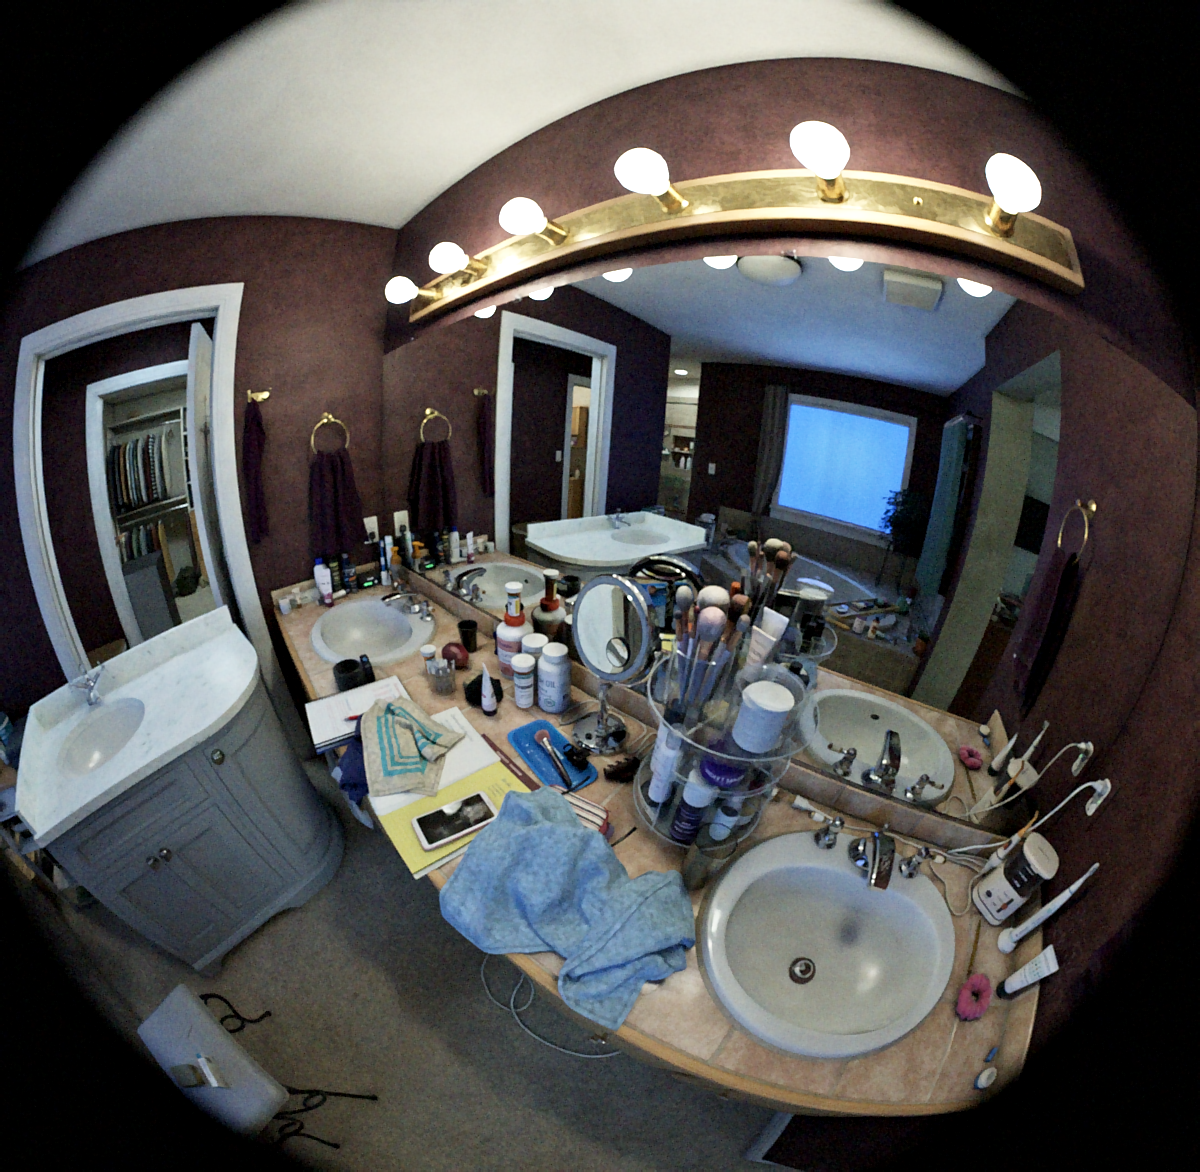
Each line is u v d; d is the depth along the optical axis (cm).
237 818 62.3
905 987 21.2
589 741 78.0
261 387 92.5
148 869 29.1
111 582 101.4
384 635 132.2
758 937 44.6
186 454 243.6
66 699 30.4
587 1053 49.7
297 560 126.1
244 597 108.9
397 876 101.9
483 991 67.4
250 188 38.6
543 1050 49.9
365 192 69.6
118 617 108.3
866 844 45.0
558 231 56.3
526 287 74.7
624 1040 24.1
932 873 38.0
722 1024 24.5
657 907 39.6
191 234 37.6
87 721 35.0
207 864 48.9
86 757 30.4
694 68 24.9
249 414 90.6
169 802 43.2
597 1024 26.6
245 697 71.8
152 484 208.7
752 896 48.8
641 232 49.5
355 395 124.9
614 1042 41.3
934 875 37.4
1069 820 19.1
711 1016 26.0
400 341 116.5
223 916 46.7
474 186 73.3
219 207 37.8
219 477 90.0
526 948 36.9
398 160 57.2
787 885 49.1
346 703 79.0
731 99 27.7
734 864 49.9
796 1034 19.3
